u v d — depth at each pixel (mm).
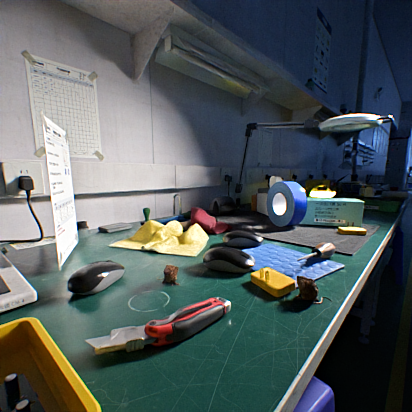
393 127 7452
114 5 705
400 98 7322
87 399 151
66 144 559
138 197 949
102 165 790
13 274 382
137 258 516
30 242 643
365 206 1184
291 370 218
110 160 849
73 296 355
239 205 1352
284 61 1700
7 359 222
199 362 228
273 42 1563
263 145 1614
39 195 669
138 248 579
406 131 7628
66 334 270
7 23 610
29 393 185
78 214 789
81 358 234
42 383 196
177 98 1037
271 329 276
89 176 763
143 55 831
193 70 991
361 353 1254
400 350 1273
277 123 1157
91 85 773
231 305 328
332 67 2459
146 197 977
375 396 1011
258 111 1523
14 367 212
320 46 2156
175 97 1028
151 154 971
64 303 336
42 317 303
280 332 271
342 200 800
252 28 1378
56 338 263
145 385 204
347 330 1440
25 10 633
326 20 2192
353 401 990
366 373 1128
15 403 177
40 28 661
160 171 965
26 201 682
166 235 634
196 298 347
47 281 406
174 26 797
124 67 848
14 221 666
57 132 487
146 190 973
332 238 650
